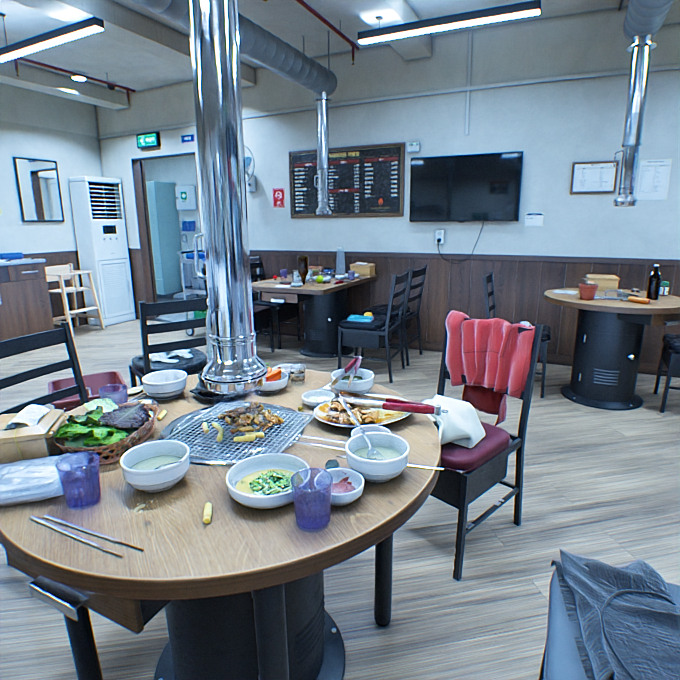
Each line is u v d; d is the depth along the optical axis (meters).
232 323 1.005
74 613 0.702
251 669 1.057
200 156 0.935
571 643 0.835
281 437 1.079
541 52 3.589
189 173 7.709
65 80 4.724
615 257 3.691
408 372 3.888
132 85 5.140
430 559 1.710
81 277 5.791
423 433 1.102
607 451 2.500
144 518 0.785
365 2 2.945
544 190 3.804
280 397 1.341
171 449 0.941
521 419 1.760
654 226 3.529
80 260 5.680
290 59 3.352
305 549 0.709
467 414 1.639
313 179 4.657
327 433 1.107
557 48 3.537
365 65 4.196
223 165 0.927
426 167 4.098
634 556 1.697
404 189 4.301
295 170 4.720
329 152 4.520
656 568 1.633
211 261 0.978
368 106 4.269
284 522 0.775
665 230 3.503
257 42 2.998
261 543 0.723
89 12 3.019
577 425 2.832
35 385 3.628
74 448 0.936
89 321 5.861
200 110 0.907
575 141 3.630
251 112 4.800
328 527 0.761
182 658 1.096
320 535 0.741
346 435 1.096
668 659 0.790
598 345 3.062
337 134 4.457
